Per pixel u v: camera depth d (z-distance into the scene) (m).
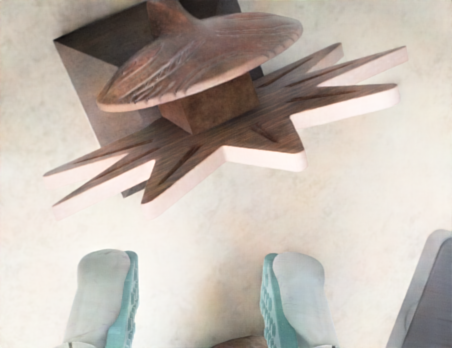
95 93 0.305
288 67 0.307
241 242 0.355
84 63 0.299
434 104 0.361
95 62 0.298
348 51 0.339
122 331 0.174
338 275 0.376
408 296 0.387
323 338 0.176
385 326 0.394
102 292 0.181
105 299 0.180
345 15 0.333
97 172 0.289
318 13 0.329
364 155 0.359
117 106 0.254
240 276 0.361
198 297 0.358
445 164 0.373
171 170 0.251
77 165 0.291
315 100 0.261
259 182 0.348
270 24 0.258
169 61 0.251
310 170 0.353
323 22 0.331
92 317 0.176
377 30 0.340
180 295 0.355
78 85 0.305
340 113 0.253
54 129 0.313
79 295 0.182
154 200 0.234
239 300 0.365
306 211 0.360
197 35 0.254
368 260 0.378
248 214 0.351
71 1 0.298
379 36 0.341
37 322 0.338
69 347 0.168
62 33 0.301
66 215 0.263
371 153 0.359
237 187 0.345
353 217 0.368
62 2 0.297
